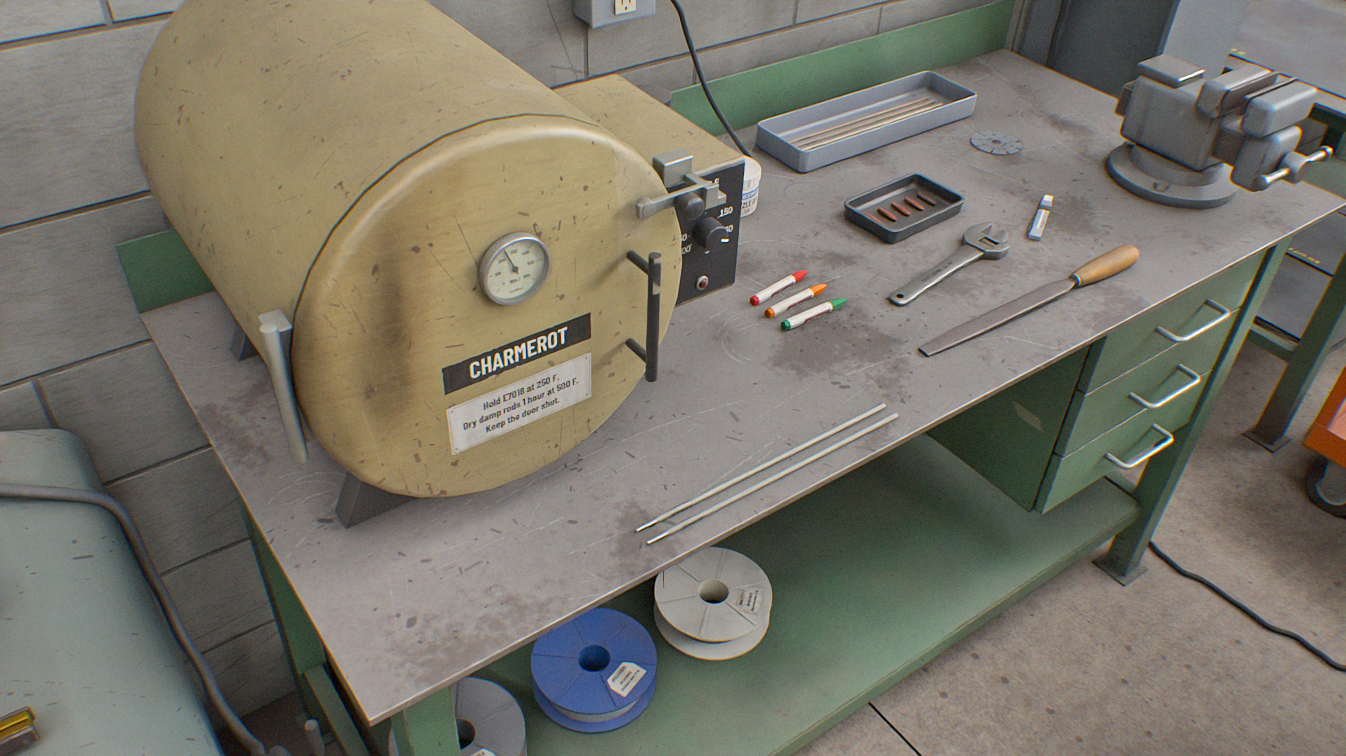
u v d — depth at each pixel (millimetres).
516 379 975
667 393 1252
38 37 1138
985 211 1605
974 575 1940
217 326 1320
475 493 1116
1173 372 1748
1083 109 1894
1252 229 1592
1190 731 1935
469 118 847
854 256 1495
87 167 1238
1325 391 2712
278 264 859
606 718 1675
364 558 1043
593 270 961
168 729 1012
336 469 1136
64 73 1171
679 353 1311
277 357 835
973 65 2027
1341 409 2240
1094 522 2054
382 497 1077
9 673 1021
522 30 1480
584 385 1032
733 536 1993
